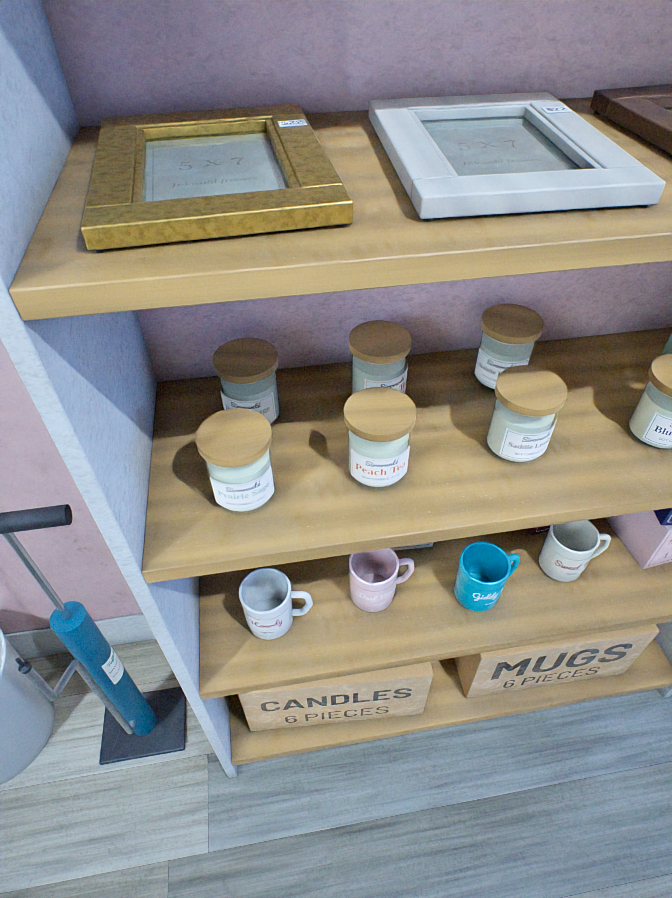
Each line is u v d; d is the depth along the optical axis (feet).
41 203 1.548
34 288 1.276
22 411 2.896
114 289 1.307
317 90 2.061
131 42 1.875
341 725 3.913
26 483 3.252
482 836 3.747
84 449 1.648
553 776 3.987
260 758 3.801
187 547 2.171
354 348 2.476
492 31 2.020
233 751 3.804
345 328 2.809
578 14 2.027
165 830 3.778
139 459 2.291
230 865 3.647
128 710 3.804
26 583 3.913
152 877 3.606
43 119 1.648
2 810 3.861
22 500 3.343
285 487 2.373
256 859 3.668
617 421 2.636
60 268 1.332
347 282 1.392
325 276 1.371
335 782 3.968
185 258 1.362
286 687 3.439
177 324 2.641
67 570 3.885
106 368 1.979
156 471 2.437
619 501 2.314
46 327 1.473
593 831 3.764
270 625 2.995
